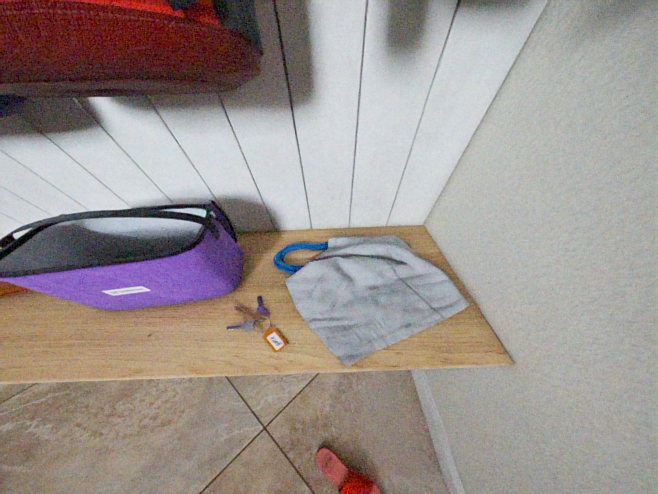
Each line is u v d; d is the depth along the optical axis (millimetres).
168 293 305
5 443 525
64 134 296
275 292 361
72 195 390
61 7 105
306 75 246
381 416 543
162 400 583
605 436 183
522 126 240
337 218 469
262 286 372
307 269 351
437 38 223
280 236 479
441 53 236
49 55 120
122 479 473
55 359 287
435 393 497
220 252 315
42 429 543
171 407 571
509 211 265
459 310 317
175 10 111
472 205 331
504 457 299
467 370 370
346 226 495
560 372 217
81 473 482
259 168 352
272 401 574
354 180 380
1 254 249
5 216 432
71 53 119
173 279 276
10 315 342
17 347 301
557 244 212
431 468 471
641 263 156
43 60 123
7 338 312
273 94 262
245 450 502
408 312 323
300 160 347
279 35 219
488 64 243
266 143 316
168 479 470
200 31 123
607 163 171
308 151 329
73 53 119
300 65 238
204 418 551
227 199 410
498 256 286
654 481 156
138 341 303
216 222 320
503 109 264
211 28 124
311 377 615
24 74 130
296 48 226
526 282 248
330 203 428
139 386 611
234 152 326
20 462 498
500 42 227
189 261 261
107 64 126
